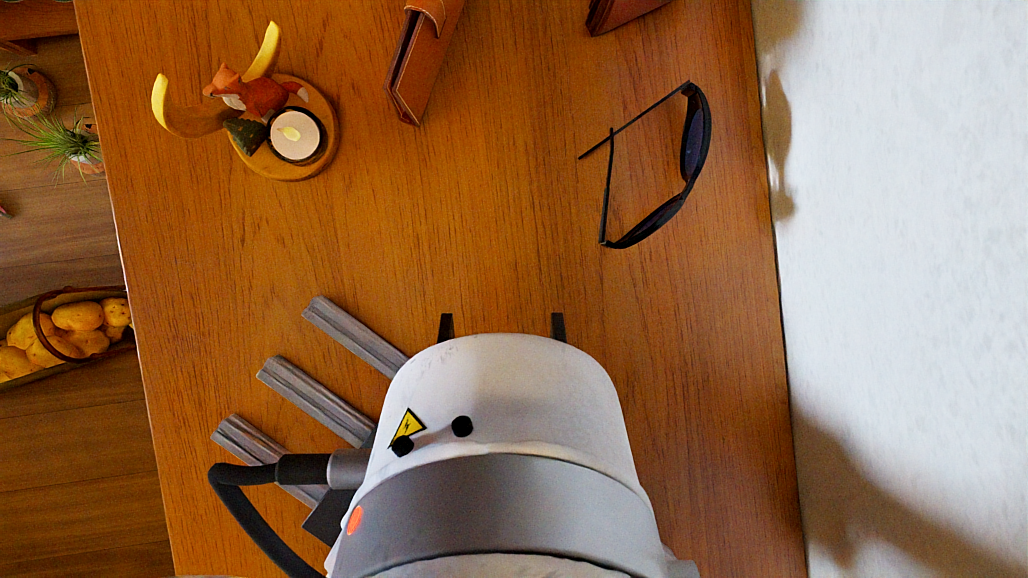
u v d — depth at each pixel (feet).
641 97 1.476
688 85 1.378
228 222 1.466
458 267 1.491
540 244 1.493
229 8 1.433
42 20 3.926
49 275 4.351
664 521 1.551
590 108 1.474
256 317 1.484
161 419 1.494
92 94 1.437
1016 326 0.849
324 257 1.479
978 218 0.888
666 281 1.509
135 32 1.430
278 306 1.484
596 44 1.464
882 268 1.117
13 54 4.242
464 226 1.484
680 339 1.520
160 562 4.517
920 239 1.011
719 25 1.470
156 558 4.514
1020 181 0.813
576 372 0.489
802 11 1.270
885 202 1.085
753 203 1.502
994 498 0.930
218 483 0.481
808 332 1.415
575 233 1.494
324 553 1.530
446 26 1.303
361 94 1.455
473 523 0.312
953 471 1.008
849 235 1.205
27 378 3.338
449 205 1.480
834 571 1.448
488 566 0.291
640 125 1.481
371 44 1.448
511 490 0.329
